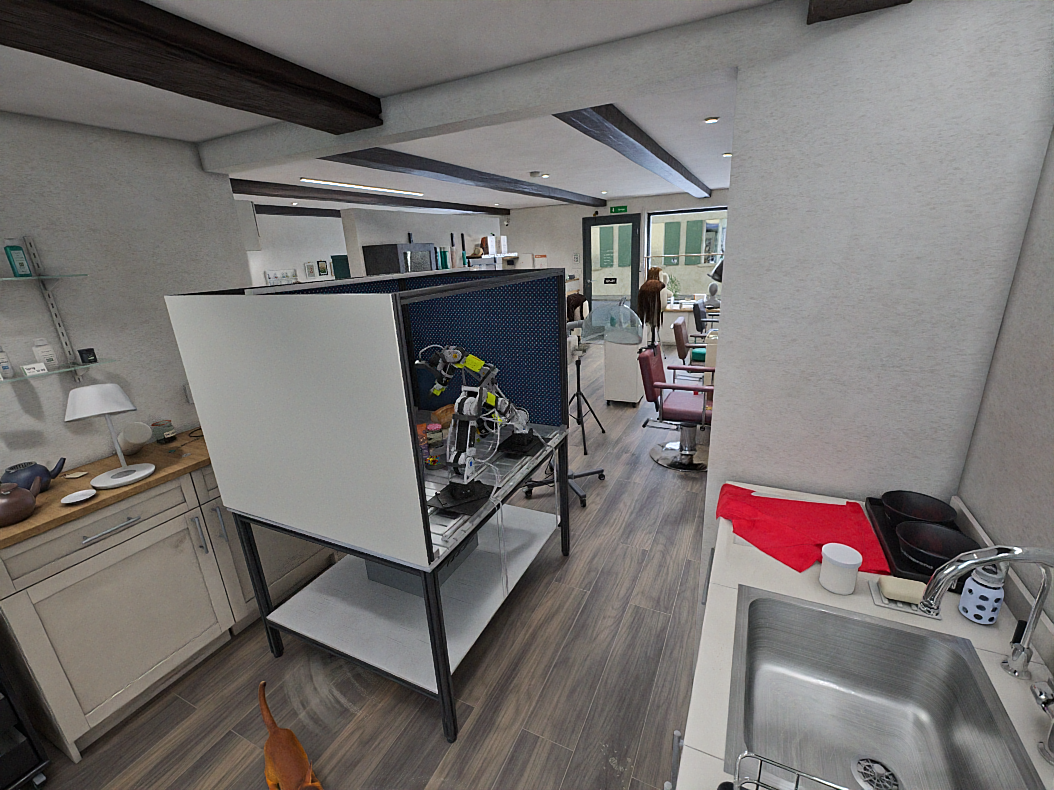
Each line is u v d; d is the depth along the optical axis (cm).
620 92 136.1
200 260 221.7
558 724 168.1
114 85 143.3
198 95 129.7
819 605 98.1
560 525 254.6
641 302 356.9
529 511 262.9
